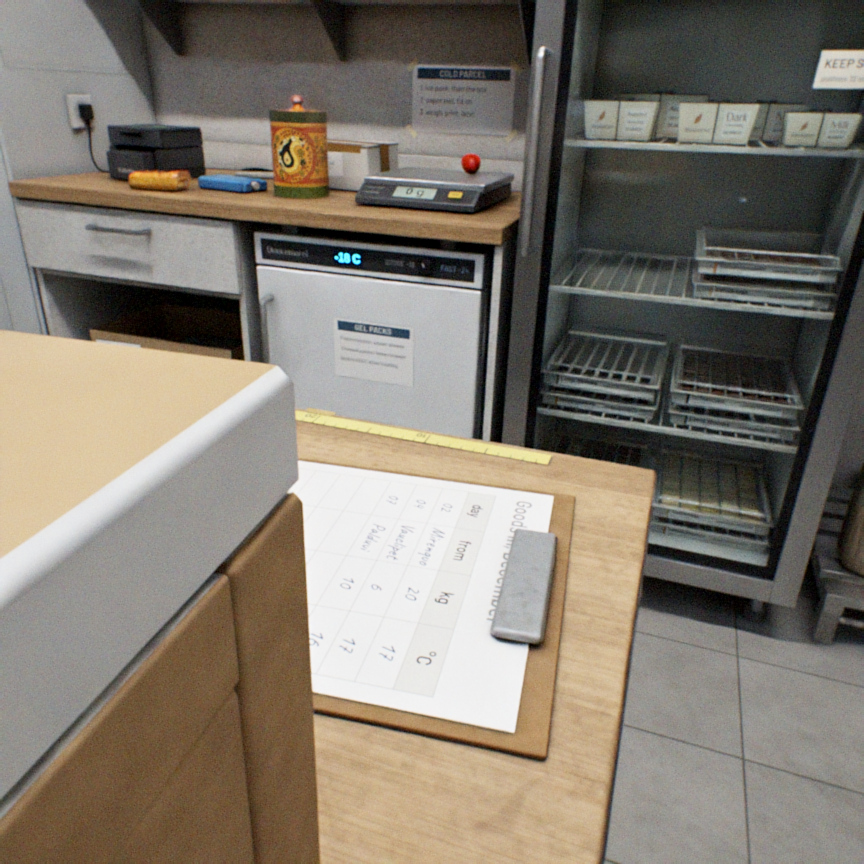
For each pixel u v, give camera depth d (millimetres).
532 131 1390
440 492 502
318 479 513
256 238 1766
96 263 1929
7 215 2000
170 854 109
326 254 1720
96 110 2169
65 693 81
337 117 2206
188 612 105
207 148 2365
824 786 1375
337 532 453
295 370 1874
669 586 1909
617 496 513
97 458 93
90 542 81
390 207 1745
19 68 1918
